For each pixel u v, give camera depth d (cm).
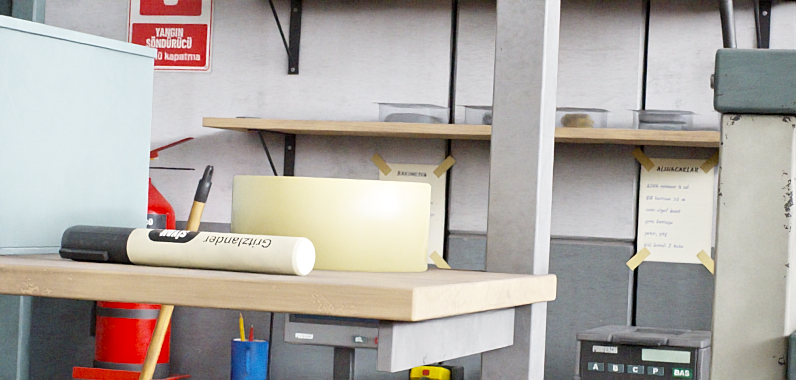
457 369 357.3
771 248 139.1
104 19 403.1
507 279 92.5
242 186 95.7
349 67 384.1
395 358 80.6
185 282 81.4
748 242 139.6
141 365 379.7
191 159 395.7
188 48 396.0
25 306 396.6
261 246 84.9
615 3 365.7
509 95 100.2
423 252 96.8
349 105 384.0
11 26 93.4
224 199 393.0
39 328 407.3
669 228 361.4
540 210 100.0
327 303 79.2
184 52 396.3
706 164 359.1
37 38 96.3
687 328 360.1
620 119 365.1
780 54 138.1
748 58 138.8
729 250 140.1
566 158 368.5
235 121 366.3
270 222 93.9
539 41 99.7
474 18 375.3
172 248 87.3
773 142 139.1
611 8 366.0
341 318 363.9
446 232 378.7
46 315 406.7
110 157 104.7
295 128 362.0
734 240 140.0
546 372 369.3
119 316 379.4
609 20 366.1
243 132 391.8
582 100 367.6
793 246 139.4
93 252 89.3
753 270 139.5
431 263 377.4
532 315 99.7
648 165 362.9
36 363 407.4
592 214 366.6
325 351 384.9
